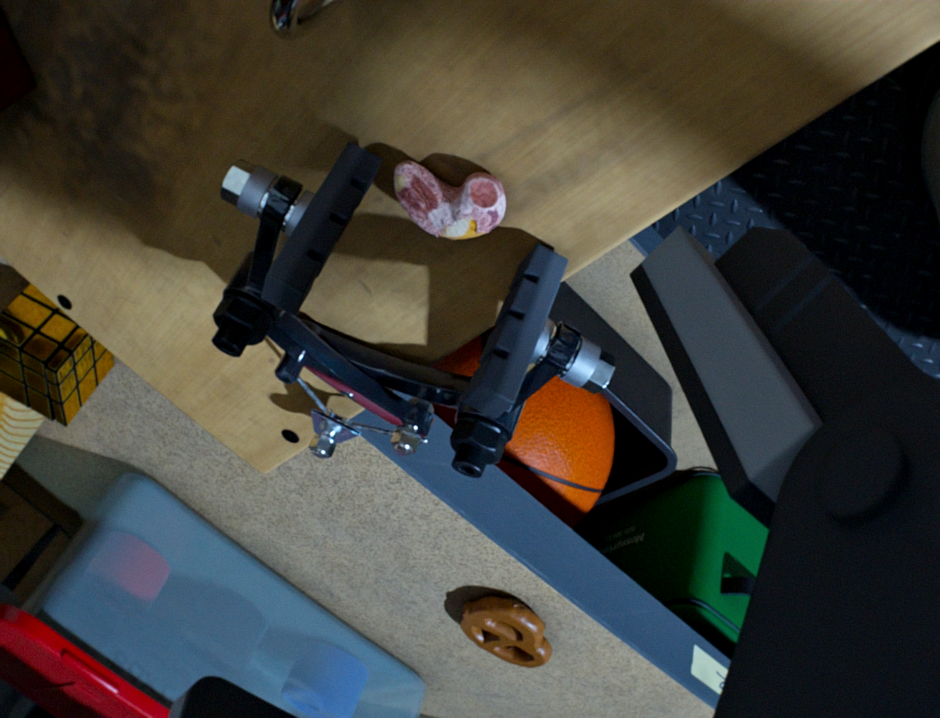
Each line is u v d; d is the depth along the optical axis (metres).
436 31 0.188
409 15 0.188
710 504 0.921
